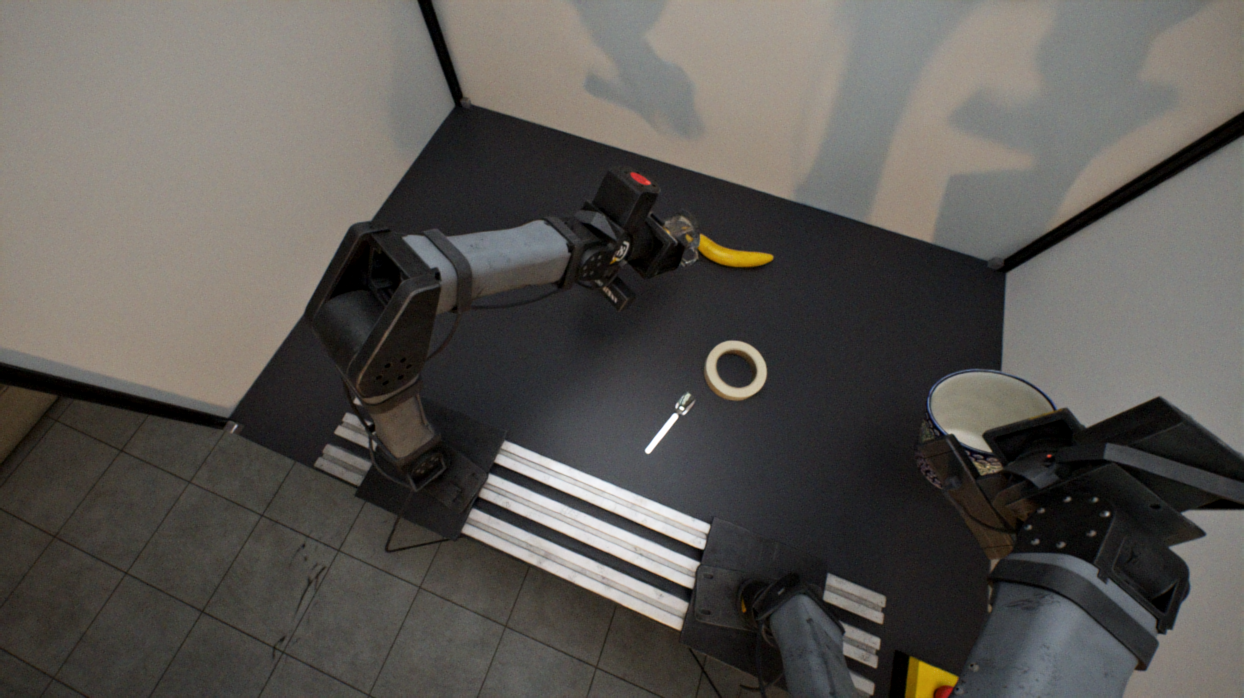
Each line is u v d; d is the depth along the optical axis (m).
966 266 0.868
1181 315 0.536
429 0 0.815
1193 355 0.509
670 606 0.610
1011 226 0.787
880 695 0.605
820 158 0.811
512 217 0.905
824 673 0.357
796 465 0.721
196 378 0.668
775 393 0.767
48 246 0.463
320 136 0.722
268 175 0.663
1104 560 0.256
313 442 0.730
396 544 1.317
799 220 0.907
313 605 1.255
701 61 0.733
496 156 0.966
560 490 0.704
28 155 0.427
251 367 0.753
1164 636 0.445
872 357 0.794
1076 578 0.251
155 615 1.243
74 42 0.429
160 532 1.324
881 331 0.813
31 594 1.260
